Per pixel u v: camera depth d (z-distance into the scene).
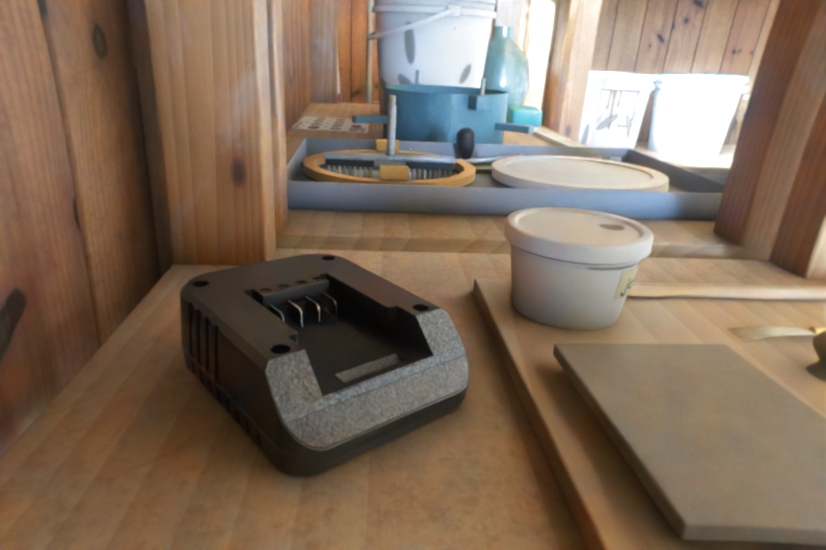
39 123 0.306
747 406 0.258
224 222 0.440
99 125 0.372
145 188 0.450
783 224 0.510
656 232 0.593
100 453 0.248
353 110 1.526
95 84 0.367
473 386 0.307
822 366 0.312
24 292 0.295
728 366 0.290
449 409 0.275
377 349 0.278
